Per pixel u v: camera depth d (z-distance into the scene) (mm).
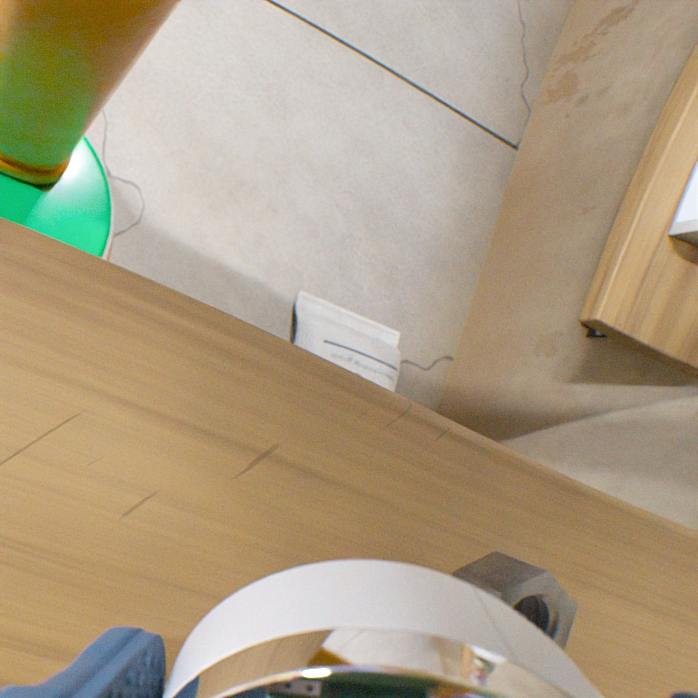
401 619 73
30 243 128
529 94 1080
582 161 947
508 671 62
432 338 1095
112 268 131
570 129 989
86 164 802
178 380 134
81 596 136
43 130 614
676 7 899
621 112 912
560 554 155
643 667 163
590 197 913
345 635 72
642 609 161
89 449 133
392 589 80
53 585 135
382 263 1067
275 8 998
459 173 1074
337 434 141
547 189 996
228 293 1032
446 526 148
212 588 140
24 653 136
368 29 1024
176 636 140
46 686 82
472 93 1063
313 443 140
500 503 150
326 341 980
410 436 144
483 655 65
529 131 1073
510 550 152
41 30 419
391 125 1046
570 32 1057
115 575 137
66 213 805
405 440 144
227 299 1033
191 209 1011
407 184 1060
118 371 132
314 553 143
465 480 148
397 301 1078
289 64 1010
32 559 134
